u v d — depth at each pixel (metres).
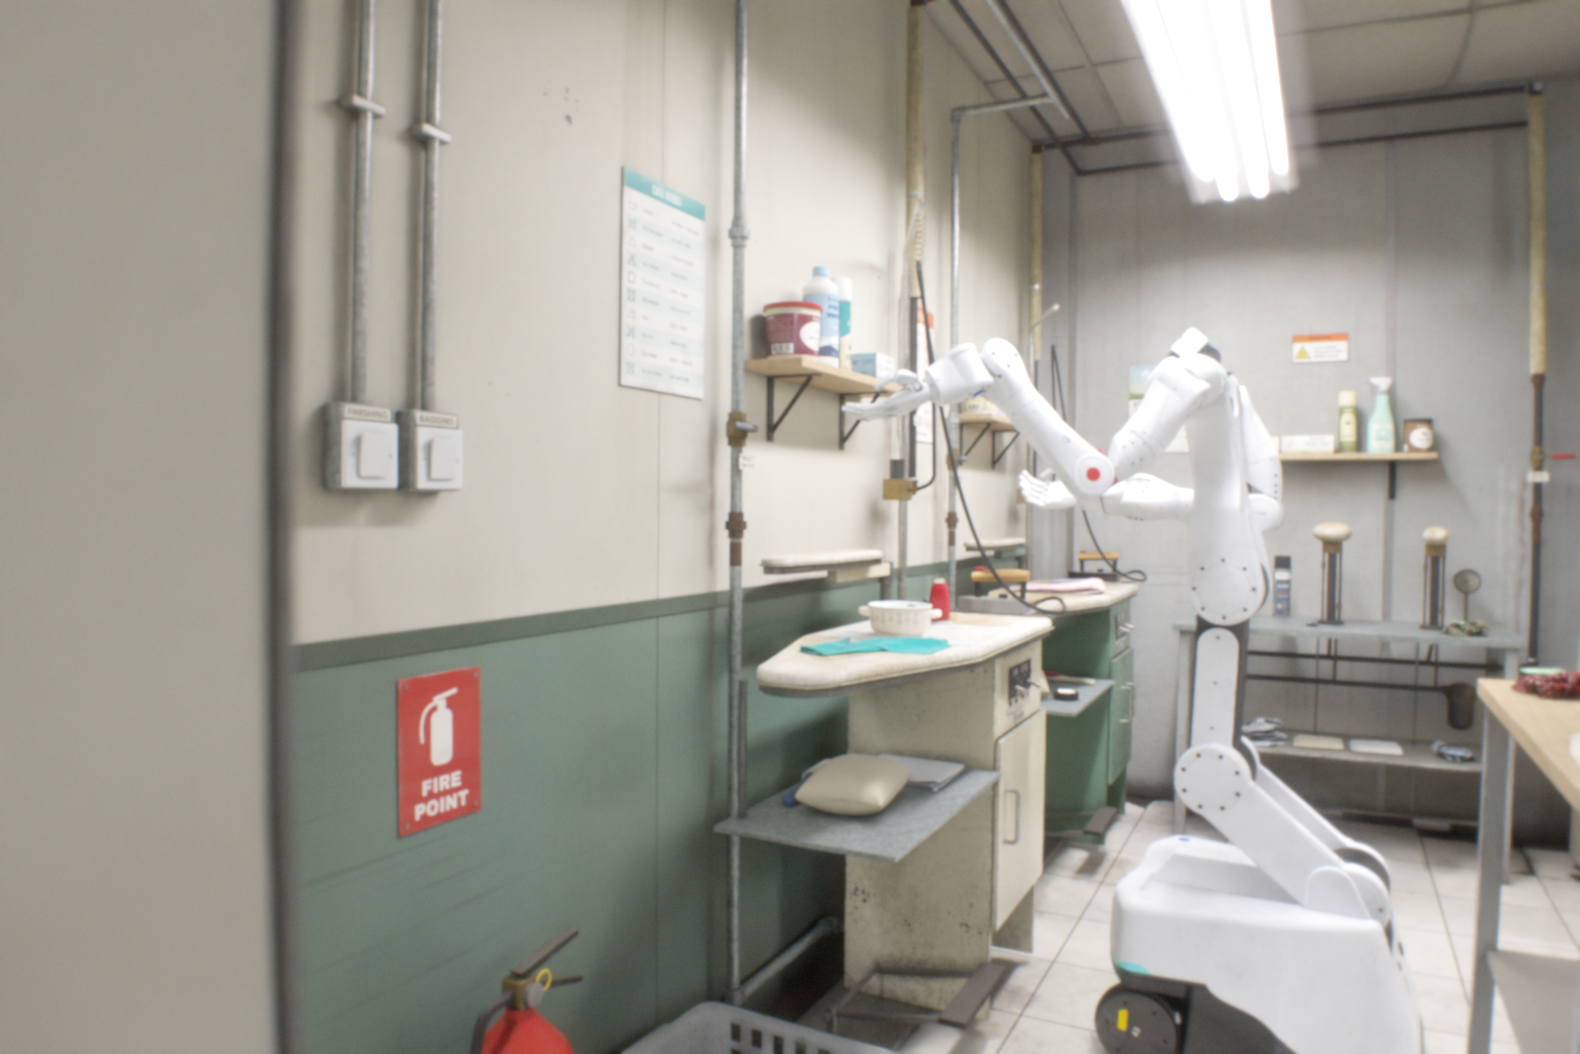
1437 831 3.796
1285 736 3.668
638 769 1.961
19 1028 0.150
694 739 2.135
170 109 0.170
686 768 2.109
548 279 1.709
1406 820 3.843
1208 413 2.226
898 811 2.001
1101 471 2.063
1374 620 3.769
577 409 1.784
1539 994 1.610
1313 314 3.975
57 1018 0.155
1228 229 4.112
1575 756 1.231
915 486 2.999
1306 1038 1.979
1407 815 3.629
